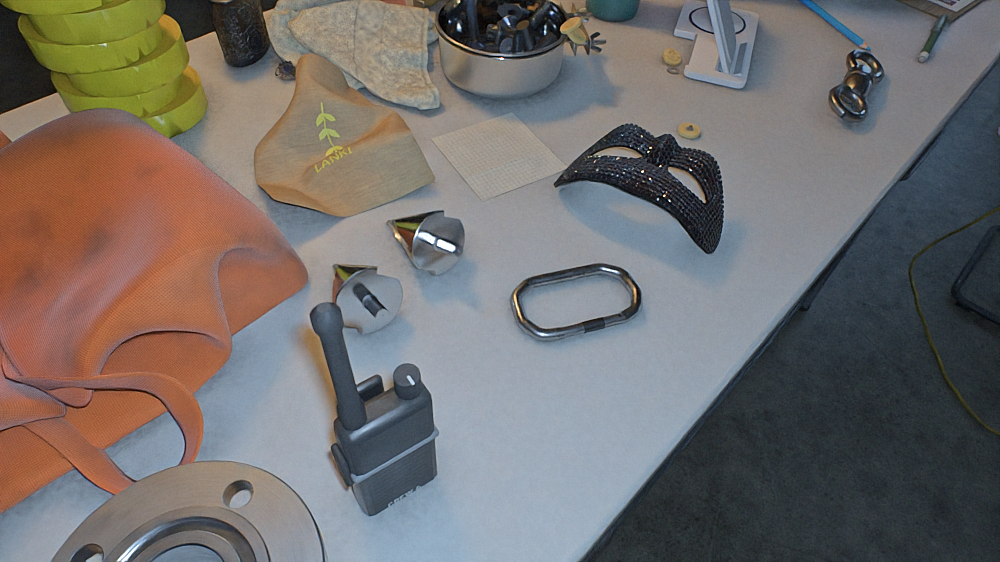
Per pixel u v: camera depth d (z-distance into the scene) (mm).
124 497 403
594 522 447
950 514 1411
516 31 733
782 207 662
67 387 446
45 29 577
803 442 1507
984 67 854
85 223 523
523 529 442
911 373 1643
